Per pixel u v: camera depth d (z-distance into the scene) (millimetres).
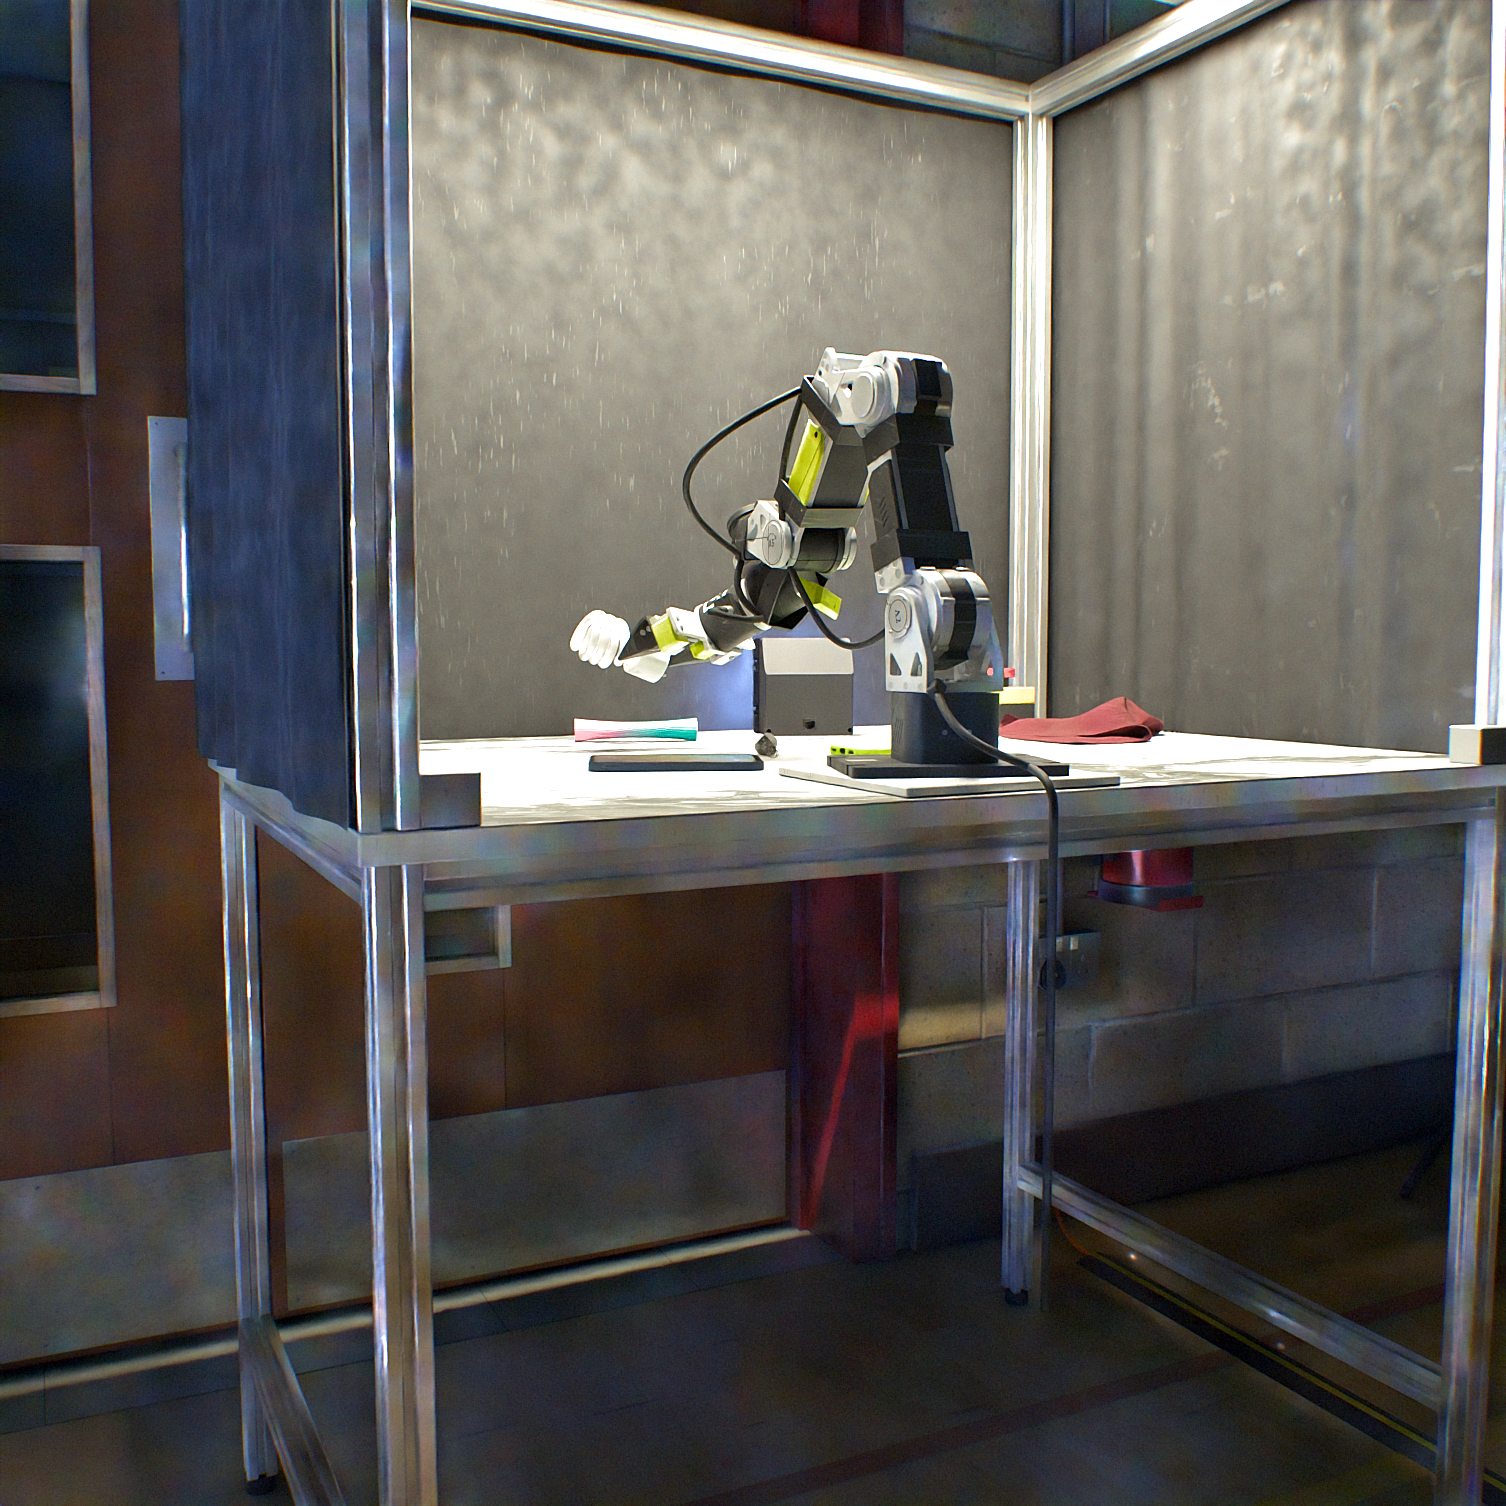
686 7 2206
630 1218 2303
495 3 1659
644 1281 2216
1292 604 1686
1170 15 1753
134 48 1875
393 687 909
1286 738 1701
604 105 1780
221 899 1999
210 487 1427
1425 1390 1500
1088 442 2002
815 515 1369
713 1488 1670
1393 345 1543
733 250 1869
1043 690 2078
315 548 955
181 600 1896
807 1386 1903
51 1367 1937
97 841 1920
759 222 1878
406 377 895
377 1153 933
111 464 1900
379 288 892
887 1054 2270
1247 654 1754
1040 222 2030
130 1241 1974
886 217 1974
